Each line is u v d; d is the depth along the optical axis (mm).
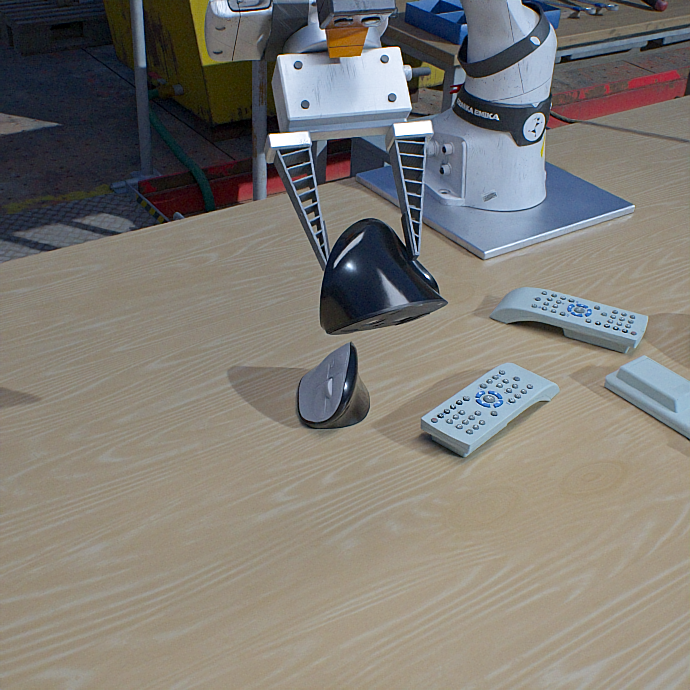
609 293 1195
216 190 3510
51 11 4621
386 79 711
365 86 707
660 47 4963
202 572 795
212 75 3530
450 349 1079
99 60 4512
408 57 3936
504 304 1129
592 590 797
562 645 749
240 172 3545
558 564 819
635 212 1387
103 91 4182
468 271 1225
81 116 3937
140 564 799
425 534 841
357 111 701
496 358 1068
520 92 1273
